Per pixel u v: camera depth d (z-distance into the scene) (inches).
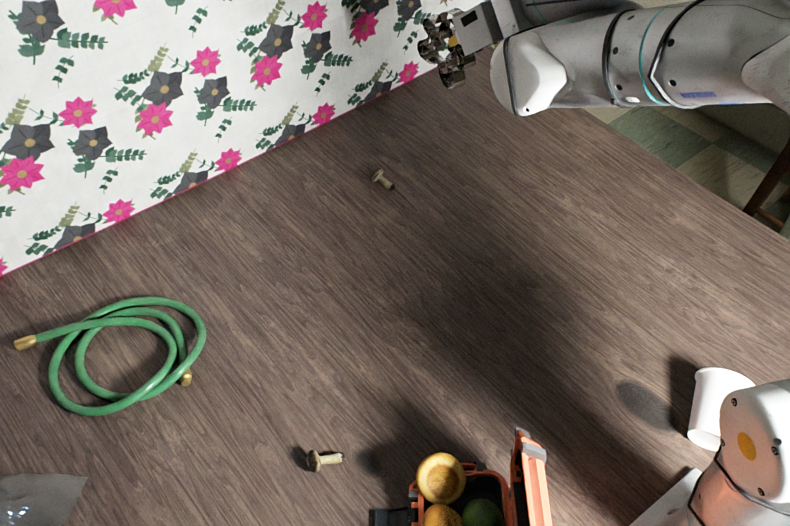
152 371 54.69
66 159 57.11
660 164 67.81
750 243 62.16
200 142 63.57
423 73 75.74
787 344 56.29
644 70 33.76
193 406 52.96
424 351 55.68
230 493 49.16
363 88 71.68
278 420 52.26
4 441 51.58
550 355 55.52
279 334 56.60
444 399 53.24
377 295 58.85
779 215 105.13
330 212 64.28
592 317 57.62
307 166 67.71
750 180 109.23
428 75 75.70
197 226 63.24
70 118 55.35
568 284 59.56
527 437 44.67
